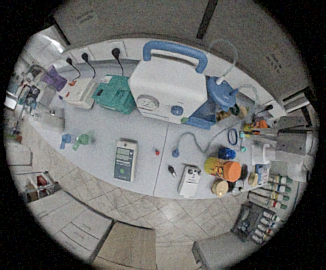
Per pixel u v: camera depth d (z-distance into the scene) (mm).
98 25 160
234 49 186
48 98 401
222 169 201
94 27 163
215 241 538
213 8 82
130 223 774
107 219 682
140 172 274
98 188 905
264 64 155
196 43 220
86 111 320
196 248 497
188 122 317
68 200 583
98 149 282
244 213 714
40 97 316
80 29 146
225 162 210
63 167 885
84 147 276
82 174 927
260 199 629
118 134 306
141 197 946
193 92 150
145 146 302
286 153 64
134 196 941
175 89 151
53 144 250
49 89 385
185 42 211
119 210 836
